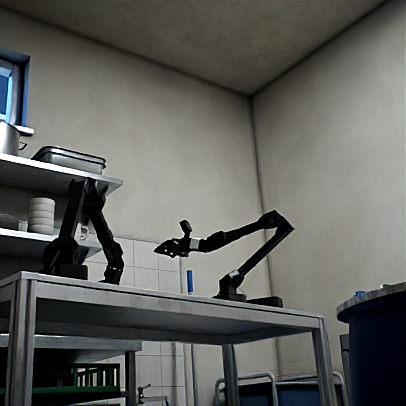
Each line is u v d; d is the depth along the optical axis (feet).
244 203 11.700
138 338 6.358
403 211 9.104
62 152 8.462
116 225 9.644
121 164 10.142
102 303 4.412
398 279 8.960
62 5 9.789
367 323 2.752
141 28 10.486
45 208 8.058
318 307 10.211
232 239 6.873
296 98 11.677
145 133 10.726
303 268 10.680
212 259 10.673
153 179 10.467
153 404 8.907
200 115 11.796
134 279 9.468
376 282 9.289
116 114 10.459
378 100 9.915
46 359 7.078
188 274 9.157
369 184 9.756
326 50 11.200
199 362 9.720
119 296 4.550
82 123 9.932
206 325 6.532
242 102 12.759
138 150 10.485
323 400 6.198
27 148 9.120
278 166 11.766
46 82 9.768
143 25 10.409
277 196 11.629
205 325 6.528
